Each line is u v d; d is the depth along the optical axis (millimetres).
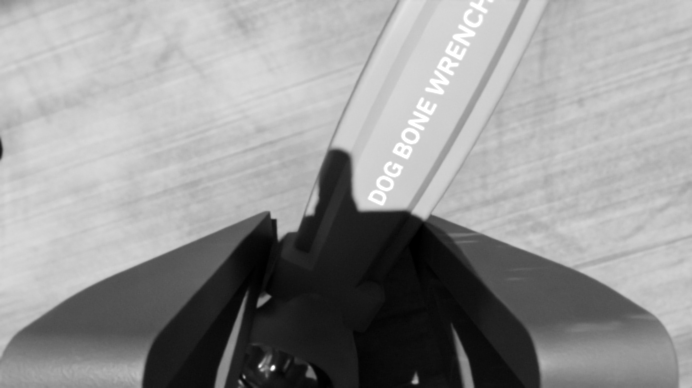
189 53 140
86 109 145
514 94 145
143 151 149
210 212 155
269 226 142
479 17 110
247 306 123
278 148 149
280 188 153
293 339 140
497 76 117
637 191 154
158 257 104
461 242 112
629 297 166
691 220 158
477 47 112
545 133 148
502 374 109
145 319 78
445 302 122
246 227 126
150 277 94
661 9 138
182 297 86
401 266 162
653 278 164
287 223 156
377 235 126
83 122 146
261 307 137
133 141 148
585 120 147
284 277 130
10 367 69
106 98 144
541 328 74
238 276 114
